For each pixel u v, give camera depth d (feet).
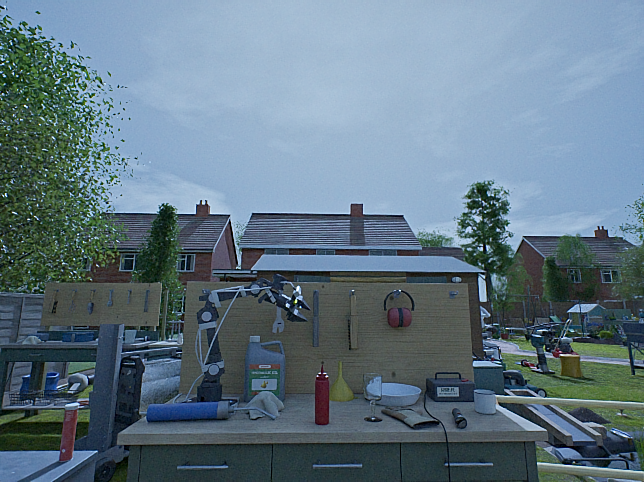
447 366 6.203
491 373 13.612
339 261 27.986
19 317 18.692
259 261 27.449
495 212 85.954
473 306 24.967
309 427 4.319
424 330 6.297
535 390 17.394
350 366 6.143
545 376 23.408
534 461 4.280
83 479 5.460
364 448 4.236
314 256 30.056
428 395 5.820
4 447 11.124
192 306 6.222
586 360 32.592
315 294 6.151
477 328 24.685
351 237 77.375
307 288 6.350
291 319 5.332
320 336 6.213
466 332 6.318
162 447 4.157
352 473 4.183
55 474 4.967
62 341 14.219
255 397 4.947
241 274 53.326
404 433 4.189
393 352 6.211
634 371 24.075
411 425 4.271
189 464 4.136
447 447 4.127
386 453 4.235
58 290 15.322
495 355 28.995
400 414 4.617
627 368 26.732
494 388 13.519
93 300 15.311
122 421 10.050
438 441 4.188
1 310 17.598
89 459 5.582
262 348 5.749
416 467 4.220
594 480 9.153
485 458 4.266
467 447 4.280
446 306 6.386
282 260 28.016
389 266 26.333
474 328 24.677
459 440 4.198
